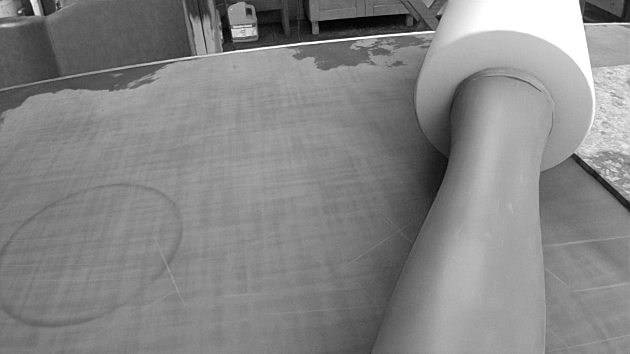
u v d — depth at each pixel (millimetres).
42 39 1167
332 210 134
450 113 125
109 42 1374
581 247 115
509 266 76
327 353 94
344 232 126
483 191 89
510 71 112
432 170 148
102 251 123
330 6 2908
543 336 70
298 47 250
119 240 126
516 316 70
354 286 109
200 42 1385
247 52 248
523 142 101
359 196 138
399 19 3247
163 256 120
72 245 125
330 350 95
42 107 207
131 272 116
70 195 145
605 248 113
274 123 179
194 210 136
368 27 3113
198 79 220
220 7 2962
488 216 84
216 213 135
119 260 120
